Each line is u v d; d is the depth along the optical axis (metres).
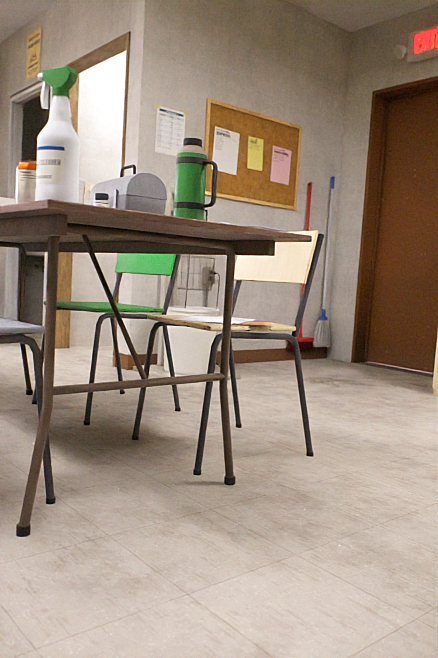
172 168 3.777
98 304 2.606
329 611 1.118
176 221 1.307
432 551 1.400
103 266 4.792
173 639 1.003
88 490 1.659
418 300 4.450
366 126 4.600
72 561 1.251
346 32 4.667
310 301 4.737
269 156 4.275
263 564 1.288
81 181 1.773
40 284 6.118
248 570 1.258
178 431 2.343
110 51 3.938
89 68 4.295
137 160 3.612
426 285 4.398
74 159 1.203
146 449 2.078
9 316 5.329
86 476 1.771
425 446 2.336
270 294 4.447
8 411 2.499
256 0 4.061
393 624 1.087
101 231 1.400
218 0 3.862
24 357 2.810
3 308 5.368
